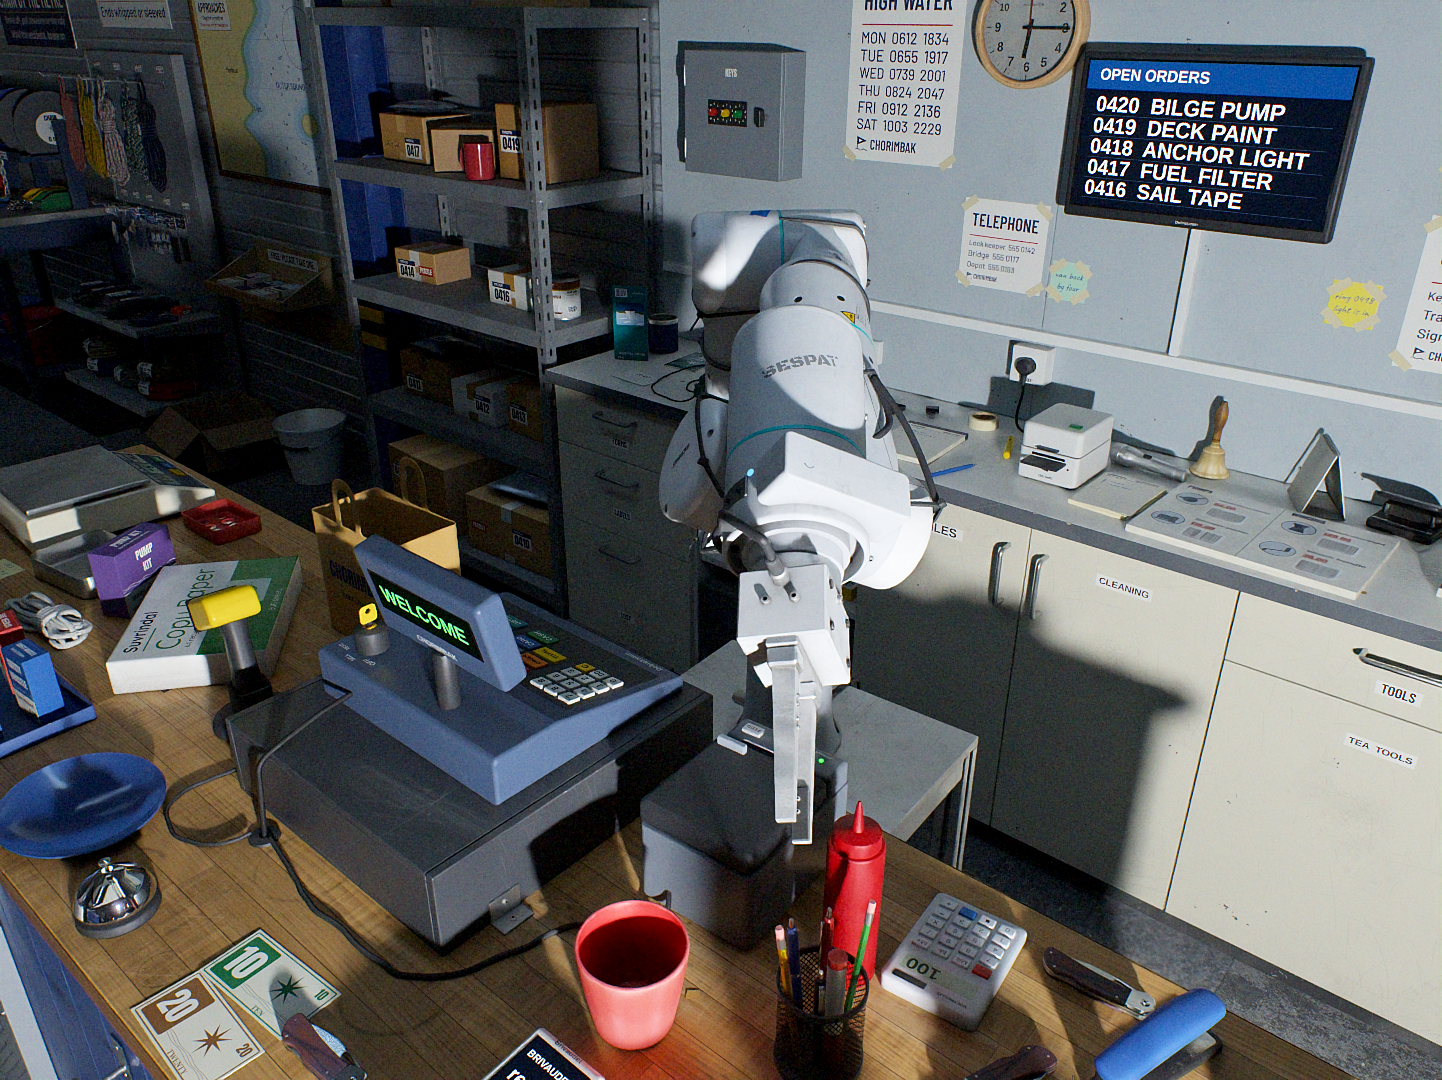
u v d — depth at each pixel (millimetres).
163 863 1226
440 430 3530
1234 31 2075
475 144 3016
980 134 2469
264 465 4745
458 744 1168
